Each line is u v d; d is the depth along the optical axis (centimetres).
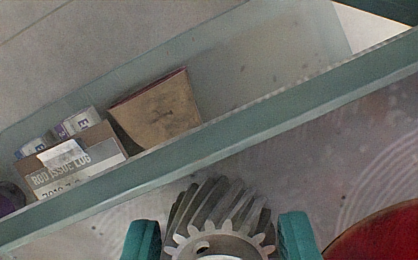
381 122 16.5
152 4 92.3
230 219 14.6
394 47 14.5
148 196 18.2
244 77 73.2
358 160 17.1
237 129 14.9
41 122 78.1
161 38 95.1
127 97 75.0
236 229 14.9
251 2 68.4
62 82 100.0
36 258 19.9
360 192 17.7
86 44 96.3
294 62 71.8
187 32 70.7
